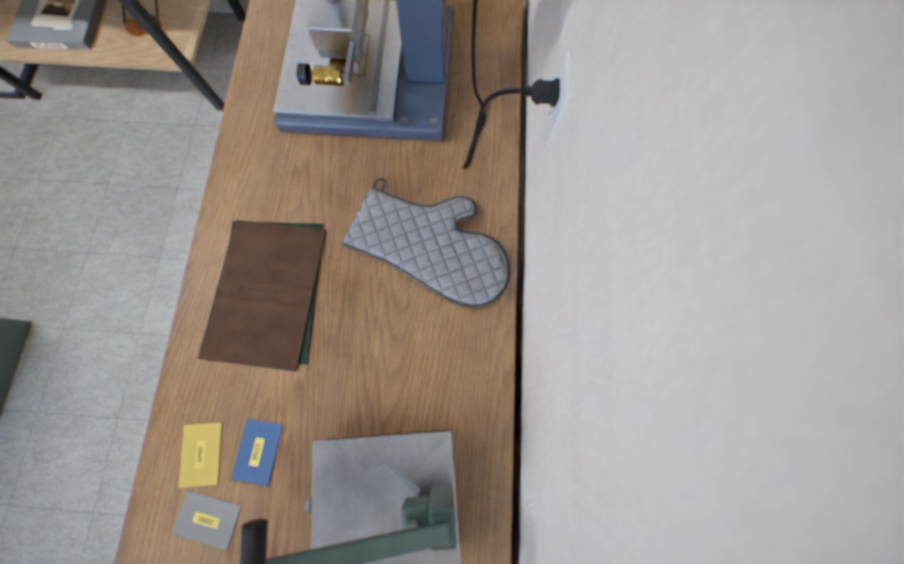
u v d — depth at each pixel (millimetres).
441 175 759
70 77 1843
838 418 133
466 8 861
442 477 568
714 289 199
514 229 730
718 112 205
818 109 147
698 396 206
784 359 155
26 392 1484
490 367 667
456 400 654
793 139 158
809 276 147
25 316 1557
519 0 865
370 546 422
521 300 733
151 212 1667
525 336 674
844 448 130
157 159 1731
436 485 560
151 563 597
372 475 569
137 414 1461
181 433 643
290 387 661
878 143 125
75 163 1728
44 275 1599
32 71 1837
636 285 283
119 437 1441
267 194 751
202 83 1628
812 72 151
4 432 1448
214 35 1899
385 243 695
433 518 460
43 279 1595
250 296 695
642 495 256
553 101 521
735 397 180
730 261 189
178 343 680
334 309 694
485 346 676
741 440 175
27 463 1421
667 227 247
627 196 307
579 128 443
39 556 1346
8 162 1732
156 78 1839
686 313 221
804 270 149
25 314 1559
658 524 236
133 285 1586
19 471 1414
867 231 127
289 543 602
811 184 148
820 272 142
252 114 796
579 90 452
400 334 682
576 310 413
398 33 784
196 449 635
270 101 804
